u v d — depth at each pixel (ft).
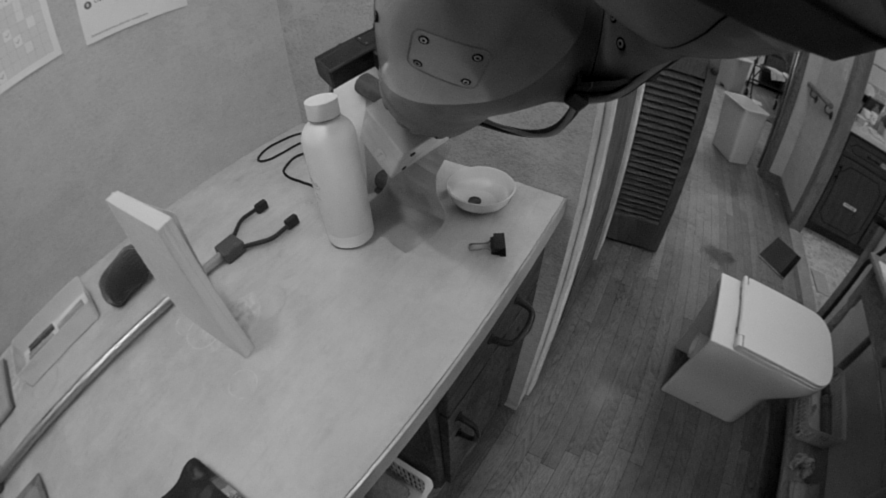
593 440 3.561
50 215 1.454
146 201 2.048
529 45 0.533
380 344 1.381
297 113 2.904
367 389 1.242
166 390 1.209
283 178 2.313
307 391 1.237
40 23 0.987
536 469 3.408
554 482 3.270
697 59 3.498
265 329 1.446
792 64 5.442
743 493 2.612
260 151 2.648
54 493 0.753
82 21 1.208
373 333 1.420
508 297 1.590
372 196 2.088
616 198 5.107
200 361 1.322
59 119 1.335
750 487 2.632
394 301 1.532
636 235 5.593
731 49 0.214
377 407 1.190
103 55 1.425
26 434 0.908
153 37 1.650
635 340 4.464
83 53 1.308
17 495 0.665
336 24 2.131
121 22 1.421
